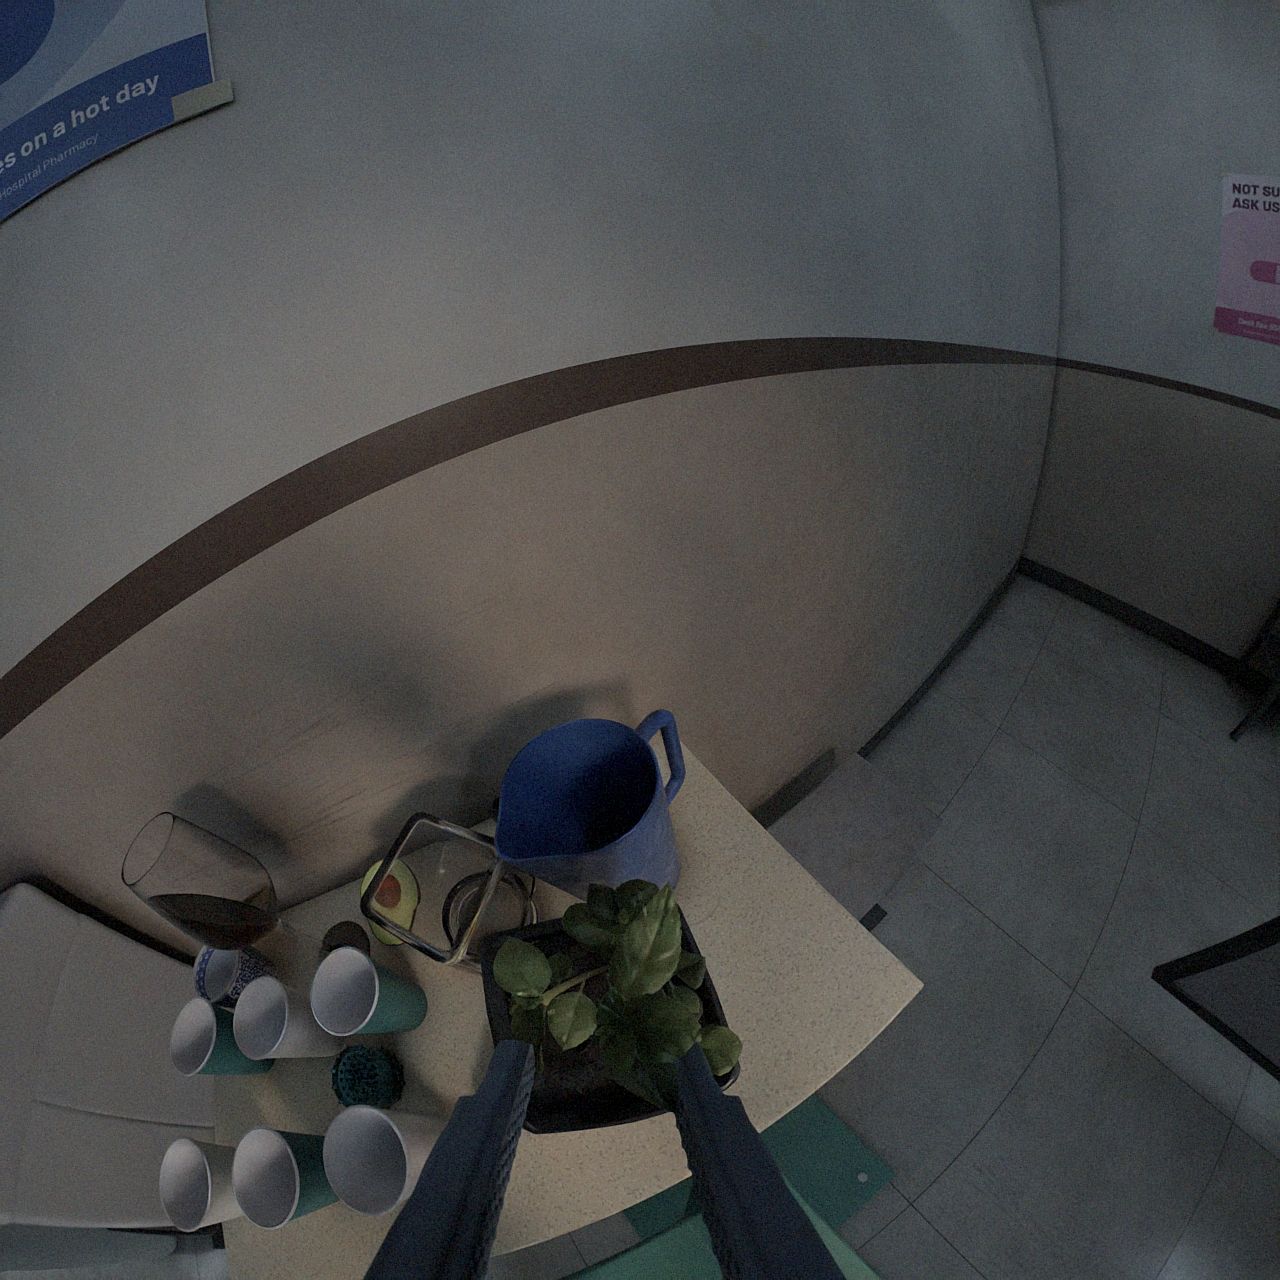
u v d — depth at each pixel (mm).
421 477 256
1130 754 740
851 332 393
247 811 262
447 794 382
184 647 194
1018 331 685
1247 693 588
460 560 298
